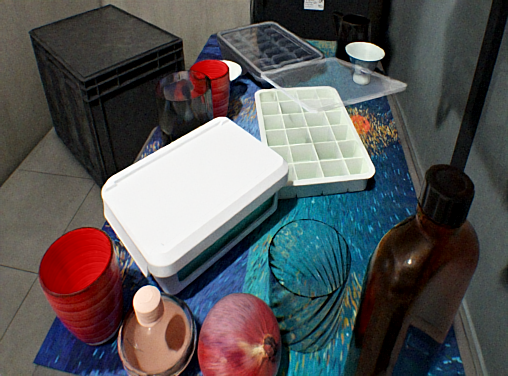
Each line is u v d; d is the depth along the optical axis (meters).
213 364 0.276
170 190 0.410
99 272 0.366
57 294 0.284
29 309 0.938
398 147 0.615
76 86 1.157
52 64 1.284
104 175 1.263
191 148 0.472
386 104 0.725
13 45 1.336
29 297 0.967
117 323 0.342
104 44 1.273
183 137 0.483
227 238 0.426
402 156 0.597
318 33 1.319
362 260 0.436
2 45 1.276
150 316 0.284
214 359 0.276
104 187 0.406
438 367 0.335
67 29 1.387
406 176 0.558
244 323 0.288
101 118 1.156
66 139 1.481
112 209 0.386
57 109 1.457
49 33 1.354
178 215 0.382
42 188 1.315
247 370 0.275
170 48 1.299
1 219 1.180
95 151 1.205
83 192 1.314
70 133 1.427
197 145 0.477
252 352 0.281
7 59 1.308
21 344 0.859
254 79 0.785
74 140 1.416
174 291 0.376
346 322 0.373
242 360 0.275
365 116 0.687
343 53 0.835
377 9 1.898
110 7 1.601
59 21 1.454
